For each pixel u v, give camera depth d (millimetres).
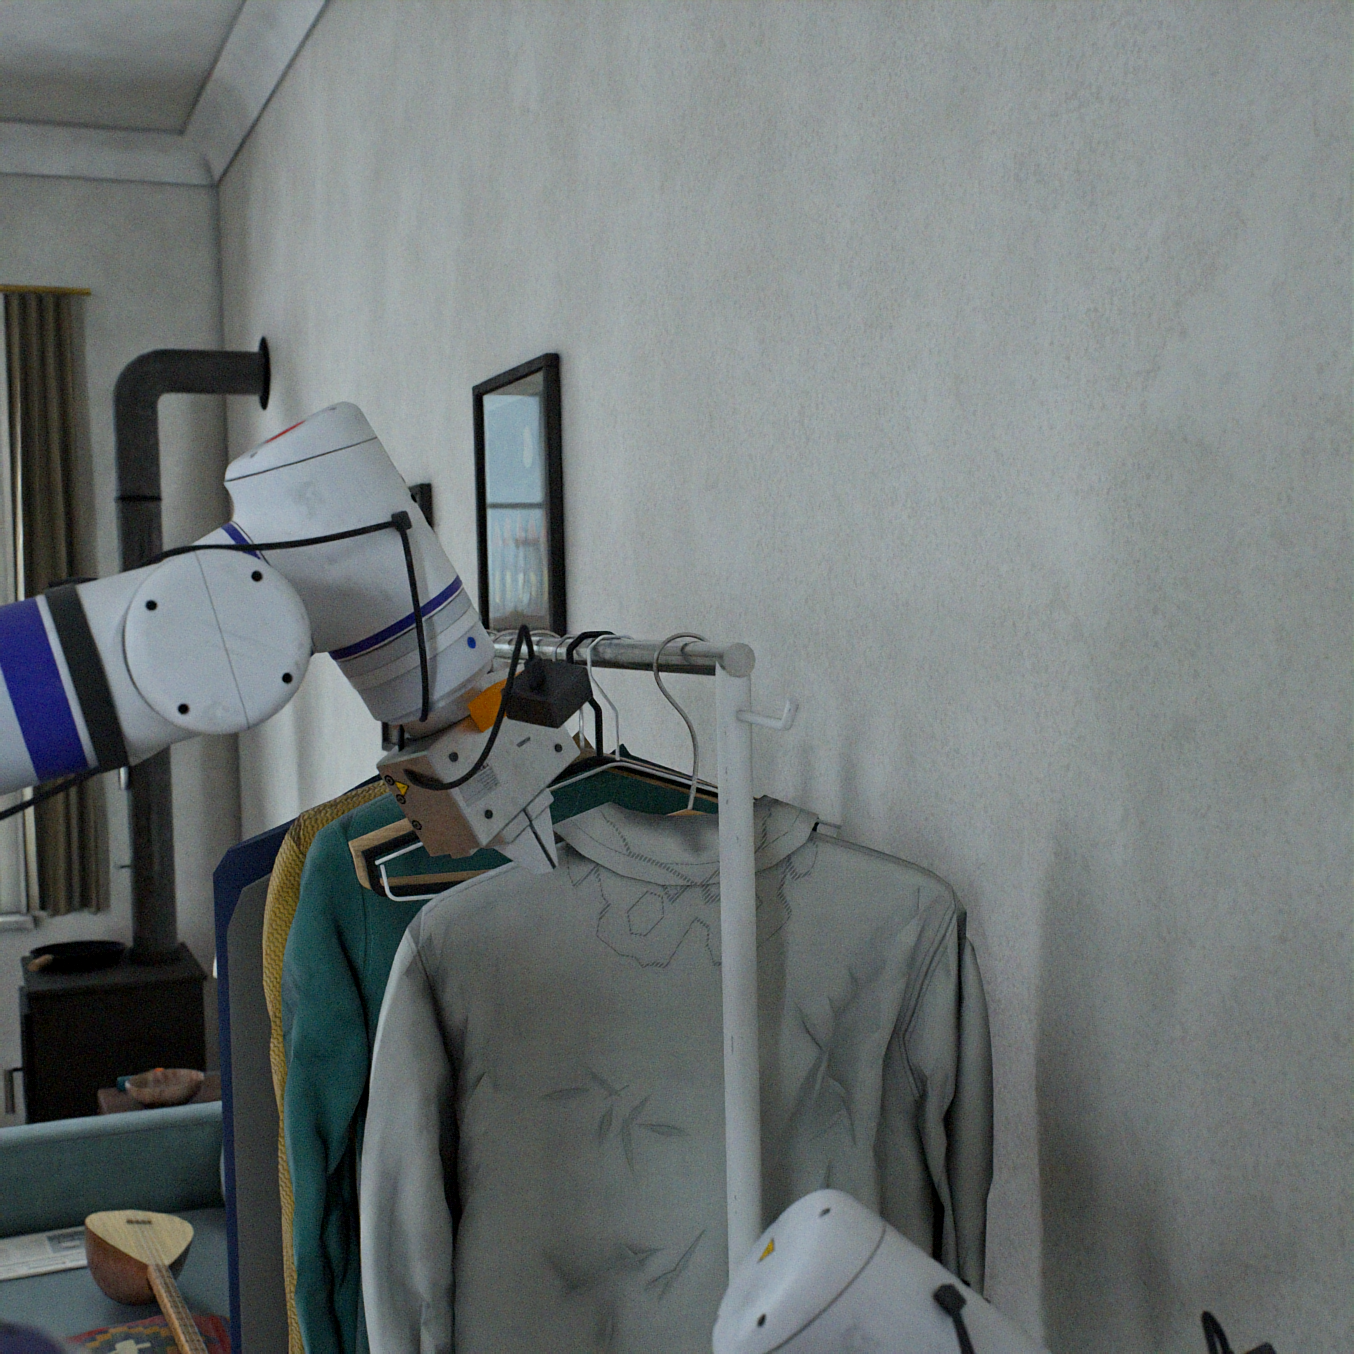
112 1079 4561
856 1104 1371
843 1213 817
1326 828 1149
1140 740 1326
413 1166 1243
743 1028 1249
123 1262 2987
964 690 1555
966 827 1561
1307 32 1136
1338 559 1129
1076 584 1393
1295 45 1146
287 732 4767
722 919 1253
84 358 5413
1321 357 1136
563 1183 1291
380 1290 1246
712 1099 1325
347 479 1114
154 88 4938
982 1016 1407
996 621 1502
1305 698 1162
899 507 1648
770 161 1873
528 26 2611
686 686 2147
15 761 933
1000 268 1475
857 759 1745
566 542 2543
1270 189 1173
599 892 1291
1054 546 1419
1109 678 1358
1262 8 1173
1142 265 1301
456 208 3011
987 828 1529
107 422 5445
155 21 4382
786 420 1862
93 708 933
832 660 1786
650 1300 1313
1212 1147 1267
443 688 1151
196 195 5519
